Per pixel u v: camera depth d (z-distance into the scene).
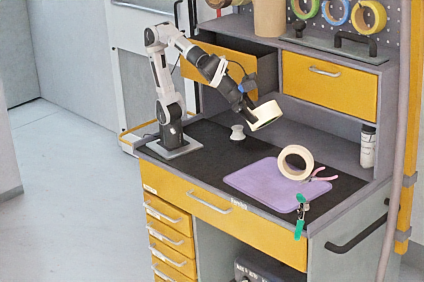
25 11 5.175
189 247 2.345
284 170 2.100
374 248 2.174
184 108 2.315
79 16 4.635
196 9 3.589
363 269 2.163
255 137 2.415
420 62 1.958
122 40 4.059
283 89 2.213
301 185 2.066
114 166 4.340
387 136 2.014
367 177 2.102
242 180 2.120
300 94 2.163
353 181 2.073
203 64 2.055
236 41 2.406
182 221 2.319
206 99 2.556
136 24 3.892
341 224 1.966
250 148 2.324
